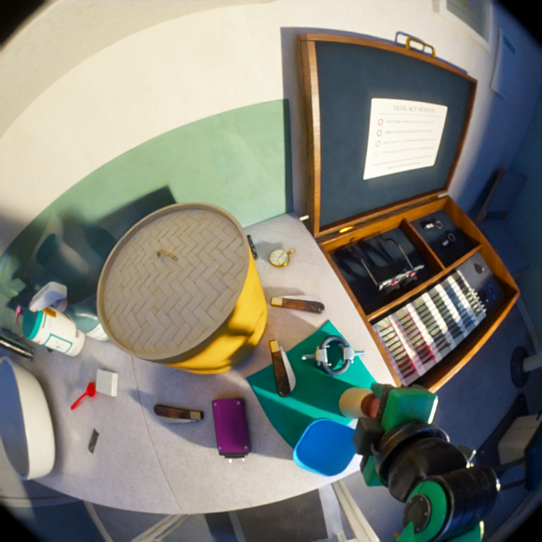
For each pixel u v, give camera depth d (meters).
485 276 0.505
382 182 0.501
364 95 0.301
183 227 0.328
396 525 0.559
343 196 0.496
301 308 0.426
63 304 0.297
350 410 0.287
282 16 0.172
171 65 0.199
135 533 0.547
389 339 0.443
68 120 0.178
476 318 0.437
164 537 0.232
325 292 0.452
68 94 0.144
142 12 0.066
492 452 0.608
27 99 0.077
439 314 0.463
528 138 0.539
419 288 0.485
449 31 0.153
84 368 0.399
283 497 0.258
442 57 0.236
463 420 0.855
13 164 0.151
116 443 0.309
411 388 0.177
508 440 0.544
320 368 0.379
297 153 0.430
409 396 0.154
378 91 0.297
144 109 0.240
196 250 0.301
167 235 0.323
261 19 0.172
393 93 0.304
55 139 0.185
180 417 0.337
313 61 0.222
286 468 0.290
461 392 0.958
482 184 0.904
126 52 0.146
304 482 0.272
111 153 0.269
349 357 0.358
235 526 0.622
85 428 0.318
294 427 0.329
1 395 0.235
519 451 0.372
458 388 0.977
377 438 0.155
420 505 0.053
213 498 0.259
